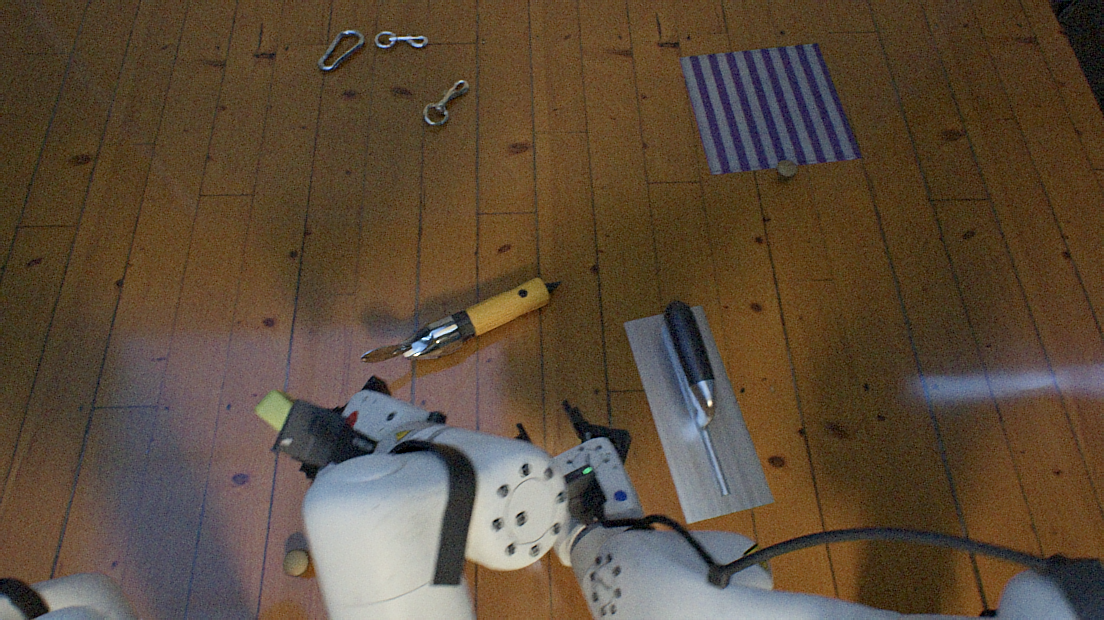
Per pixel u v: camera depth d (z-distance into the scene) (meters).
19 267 1.044
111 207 1.087
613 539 0.534
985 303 1.012
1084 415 0.943
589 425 0.764
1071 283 1.025
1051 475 0.910
